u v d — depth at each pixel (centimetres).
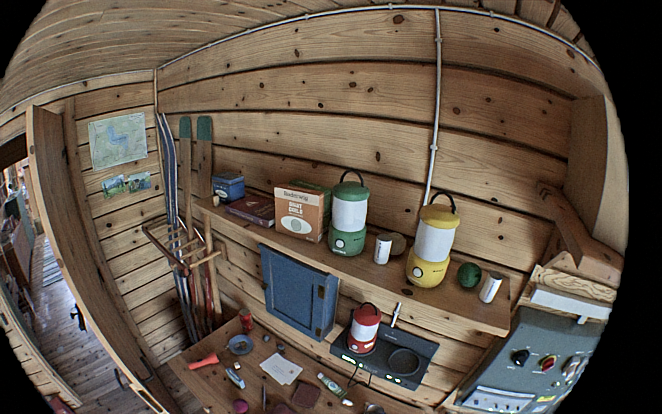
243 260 112.3
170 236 146.1
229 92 86.1
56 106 75.8
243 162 92.0
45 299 180.8
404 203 59.7
